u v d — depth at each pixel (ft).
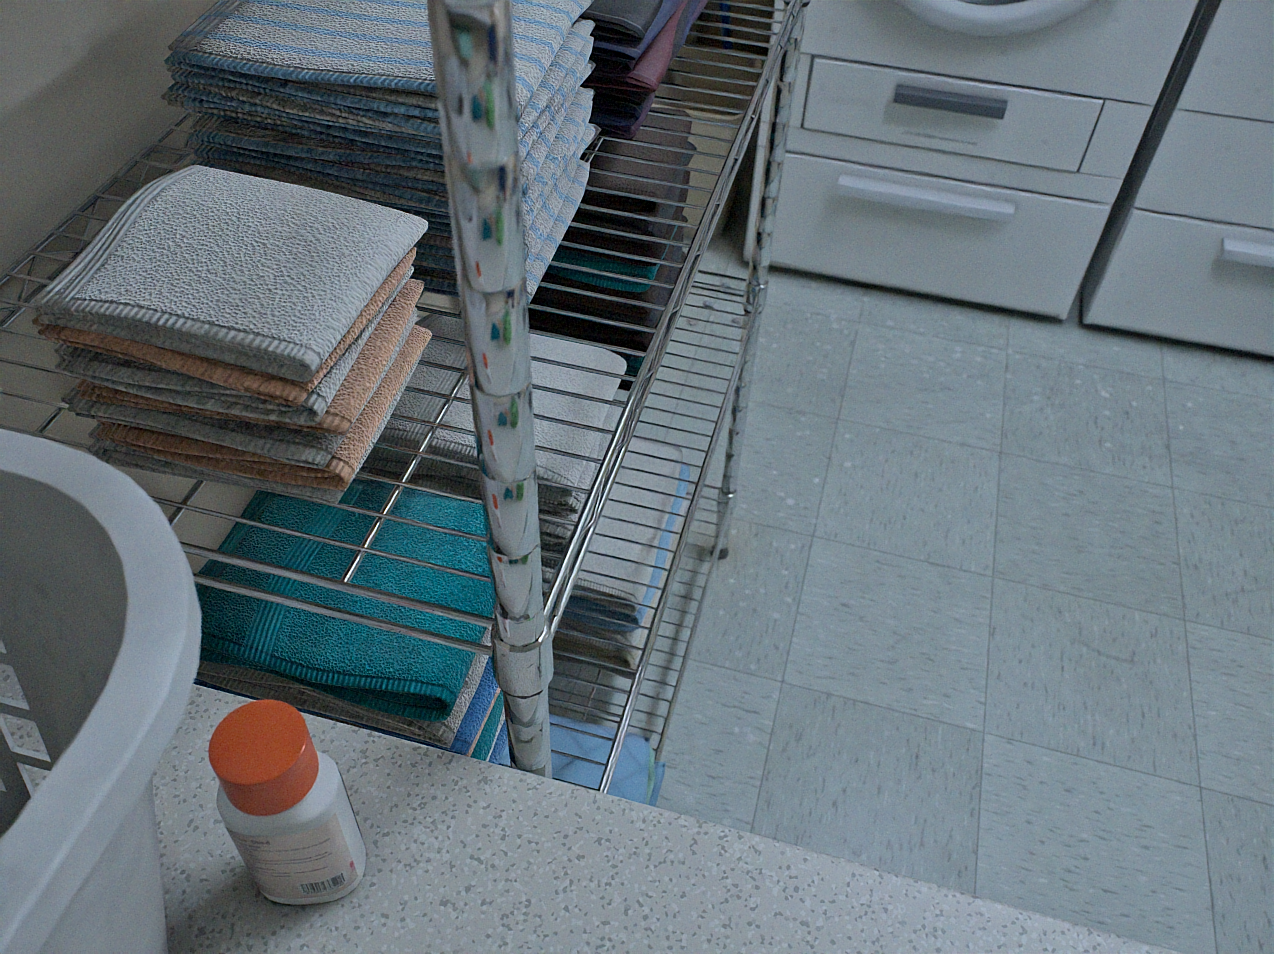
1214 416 6.983
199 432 1.900
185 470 2.008
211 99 2.213
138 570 1.184
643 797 4.023
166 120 2.903
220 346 1.775
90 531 1.257
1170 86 6.553
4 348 2.522
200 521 3.481
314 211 1.973
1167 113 6.473
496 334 1.309
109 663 1.401
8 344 2.532
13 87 2.391
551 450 2.106
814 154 7.108
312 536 1.941
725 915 1.771
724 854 1.839
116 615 1.304
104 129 2.686
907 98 6.576
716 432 4.073
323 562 2.723
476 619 1.832
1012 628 5.801
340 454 1.946
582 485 3.390
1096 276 7.367
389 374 2.099
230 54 2.151
